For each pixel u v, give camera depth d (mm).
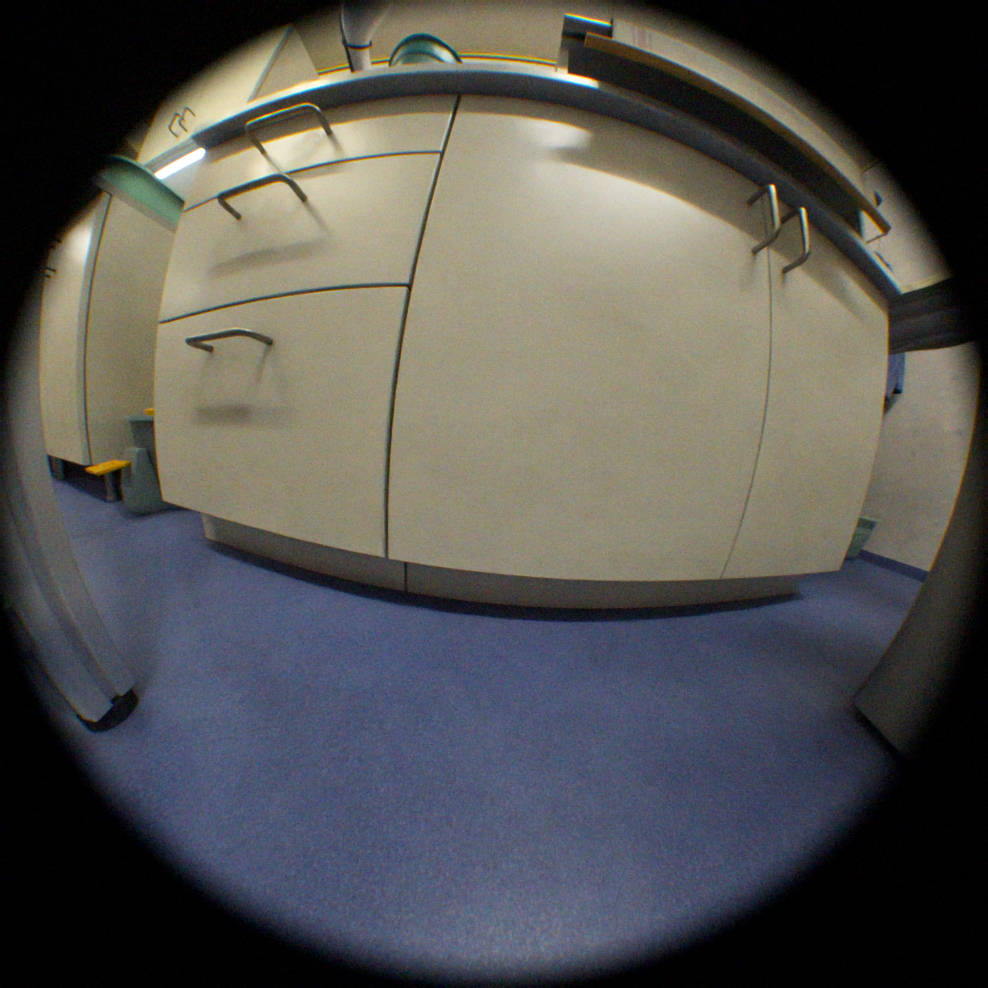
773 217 135
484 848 74
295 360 211
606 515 247
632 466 237
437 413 226
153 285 292
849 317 183
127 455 290
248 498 241
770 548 263
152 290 295
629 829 80
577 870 61
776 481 241
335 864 52
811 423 223
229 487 238
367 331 208
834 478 241
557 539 252
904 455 426
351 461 234
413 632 264
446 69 108
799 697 141
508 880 58
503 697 193
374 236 185
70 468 382
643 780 110
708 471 238
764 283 186
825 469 238
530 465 236
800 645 217
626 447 233
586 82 112
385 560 332
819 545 267
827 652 188
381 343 211
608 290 200
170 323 187
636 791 103
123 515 283
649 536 253
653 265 191
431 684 197
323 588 304
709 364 213
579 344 212
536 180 171
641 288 198
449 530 249
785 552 266
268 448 229
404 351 213
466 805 99
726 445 232
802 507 250
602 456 235
